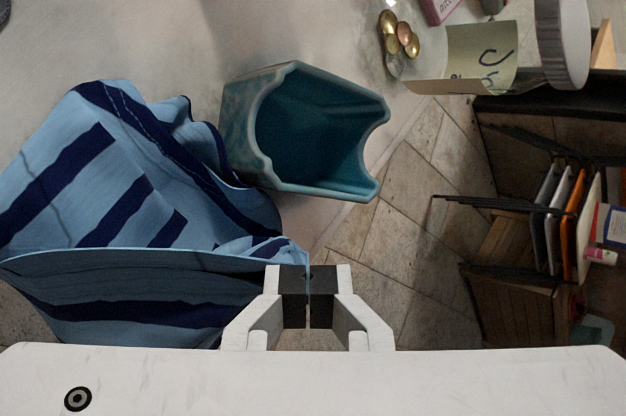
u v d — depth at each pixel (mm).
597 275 2201
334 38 296
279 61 275
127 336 230
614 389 99
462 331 2439
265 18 260
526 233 2111
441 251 2080
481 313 2408
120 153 208
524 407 101
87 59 208
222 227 274
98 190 210
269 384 116
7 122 194
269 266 164
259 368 120
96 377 123
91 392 119
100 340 242
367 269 1762
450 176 1985
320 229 332
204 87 250
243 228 271
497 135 2019
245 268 175
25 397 120
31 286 226
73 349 132
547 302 1893
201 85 248
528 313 2074
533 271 1886
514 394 104
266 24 262
